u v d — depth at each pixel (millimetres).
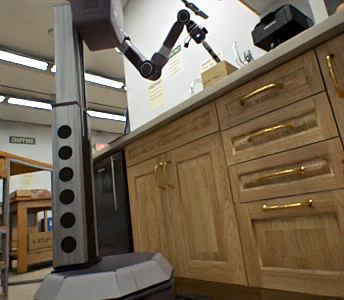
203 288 1208
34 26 3051
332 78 755
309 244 818
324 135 802
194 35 1289
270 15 1188
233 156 1049
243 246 991
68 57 1150
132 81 2717
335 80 749
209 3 1964
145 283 837
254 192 969
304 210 833
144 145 1525
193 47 2067
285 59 895
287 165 890
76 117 1070
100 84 4370
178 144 1295
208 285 1187
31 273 2706
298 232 844
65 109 1079
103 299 762
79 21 1141
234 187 1035
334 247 769
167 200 1333
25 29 3078
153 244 1400
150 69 1352
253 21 1669
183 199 1256
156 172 1348
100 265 953
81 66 1220
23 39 3232
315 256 803
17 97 4519
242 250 999
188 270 1196
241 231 1001
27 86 4280
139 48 2652
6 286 1657
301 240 836
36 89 4407
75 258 945
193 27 1290
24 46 3356
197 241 1167
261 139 963
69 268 935
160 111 2337
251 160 1003
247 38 1696
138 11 2705
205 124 1178
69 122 1065
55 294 794
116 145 1654
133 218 1554
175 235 1274
